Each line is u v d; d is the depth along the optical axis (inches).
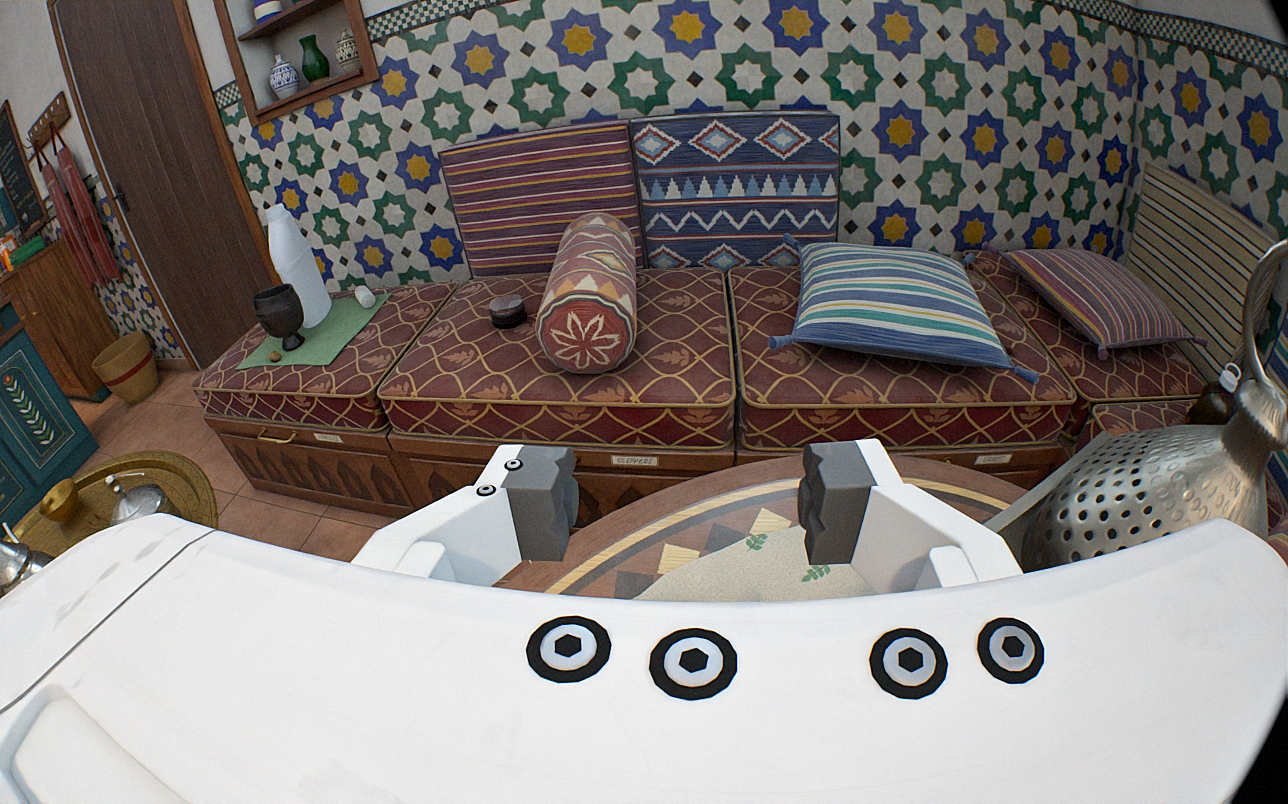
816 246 36.12
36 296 76.51
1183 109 12.19
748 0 33.60
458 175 48.00
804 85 36.52
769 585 14.68
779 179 38.78
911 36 29.52
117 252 79.90
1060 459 21.79
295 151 56.25
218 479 61.17
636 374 33.63
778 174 38.55
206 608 2.06
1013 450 23.54
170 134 59.65
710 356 33.61
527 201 47.67
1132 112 19.88
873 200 40.21
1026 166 30.66
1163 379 16.36
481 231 51.11
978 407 23.45
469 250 53.16
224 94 53.38
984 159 32.68
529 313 43.68
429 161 52.69
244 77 50.79
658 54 39.38
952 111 31.74
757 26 34.80
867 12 30.04
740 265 44.83
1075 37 20.10
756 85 38.17
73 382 90.78
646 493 36.30
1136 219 22.18
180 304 82.53
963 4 25.14
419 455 41.90
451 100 47.70
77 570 2.25
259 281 72.11
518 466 3.65
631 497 37.28
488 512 3.34
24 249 72.79
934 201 37.51
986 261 35.28
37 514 29.58
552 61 42.60
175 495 29.58
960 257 39.31
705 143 39.19
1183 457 2.51
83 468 71.36
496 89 45.81
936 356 24.47
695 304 39.51
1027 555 4.92
